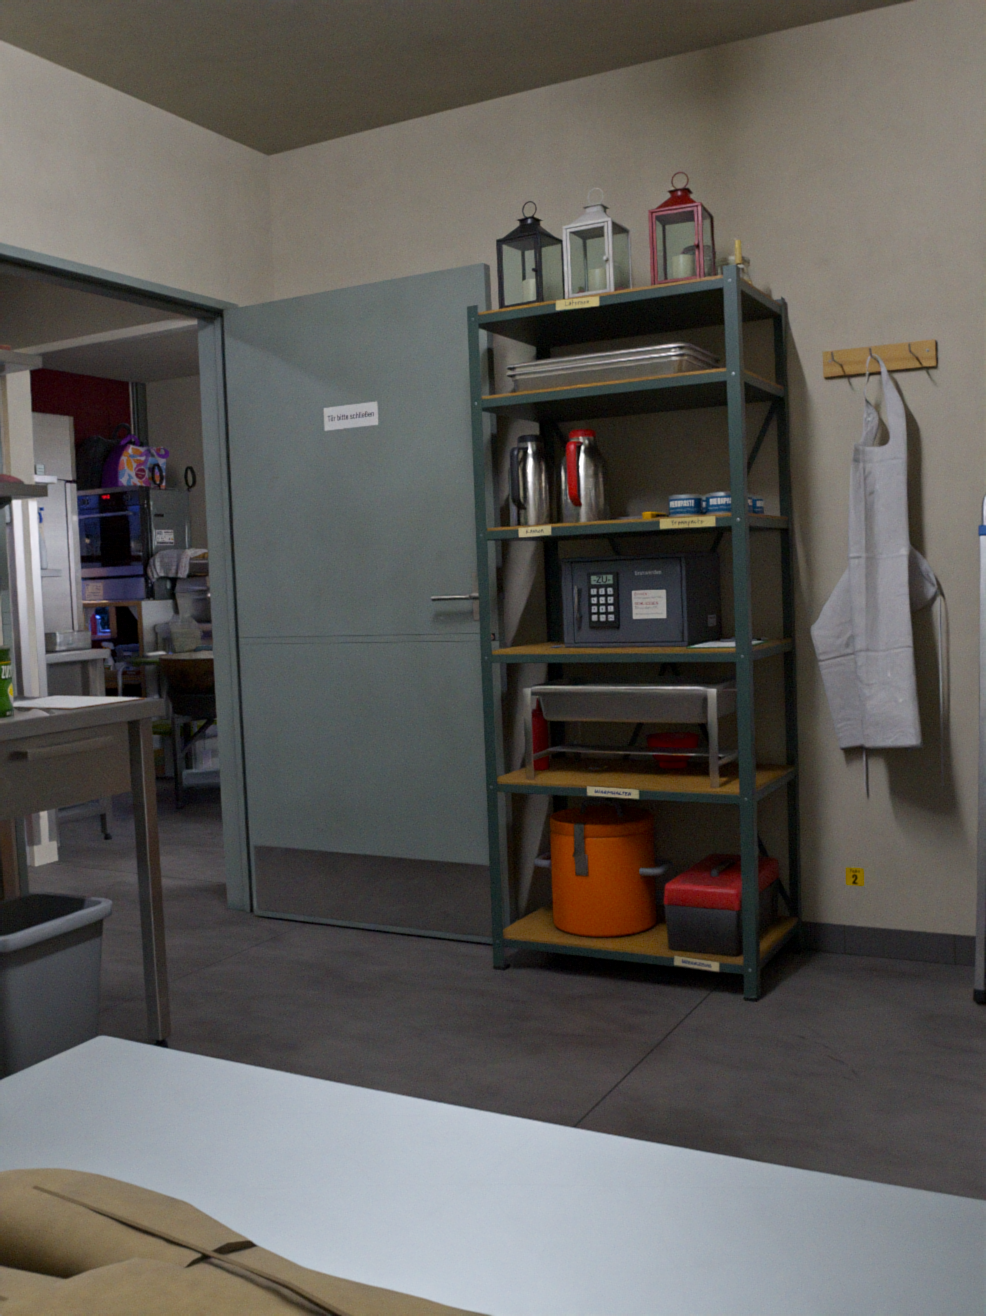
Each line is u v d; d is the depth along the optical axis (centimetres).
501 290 339.8
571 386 325.3
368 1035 300.5
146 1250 20.5
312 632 393.7
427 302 365.6
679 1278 23.4
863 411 335.6
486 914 370.2
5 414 494.2
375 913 389.5
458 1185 27.6
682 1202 26.4
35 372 791.7
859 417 336.3
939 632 326.1
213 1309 18.7
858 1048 278.5
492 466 359.4
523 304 336.3
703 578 339.0
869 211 330.9
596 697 334.6
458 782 371.9
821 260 338.0
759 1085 261.0
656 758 354.1
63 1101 32.9
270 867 408.3
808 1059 273.7
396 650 379.1
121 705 279.3
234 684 415.7
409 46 340.7
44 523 597.4
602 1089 262.9
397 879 384.6
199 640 757.3
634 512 369.4
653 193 359.5
